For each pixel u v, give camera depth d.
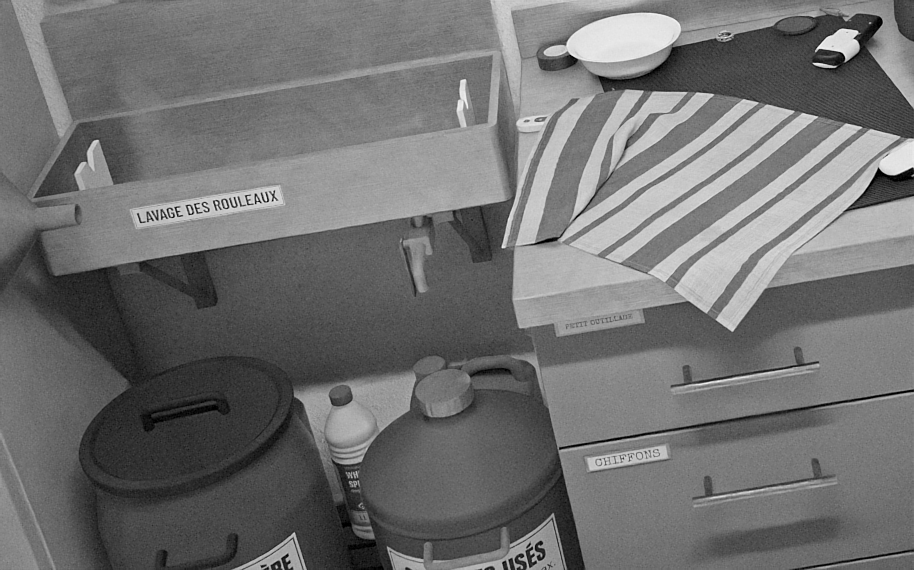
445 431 2.151
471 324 2.569
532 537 2.139
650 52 2.282
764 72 2.184
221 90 2.354
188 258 2.467
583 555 1.948
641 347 1.837
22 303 2.151
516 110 2.427
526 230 1.891
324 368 2.585
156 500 2.050
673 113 2.102
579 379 1.849
